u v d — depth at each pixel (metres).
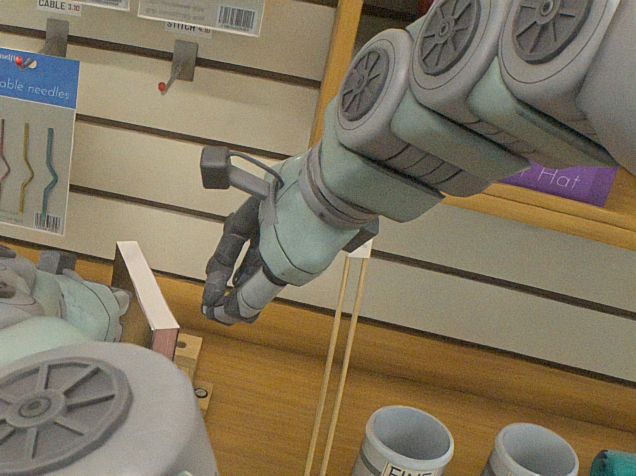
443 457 0.832
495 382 1.052
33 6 0.976
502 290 0.991
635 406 1.010
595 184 0.742
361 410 1.033
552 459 0.878
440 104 0.416
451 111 0.418
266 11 0.908
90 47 0.985
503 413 1.046
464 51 0.400
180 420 0.222
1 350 0.287
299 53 0.921
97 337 0.615
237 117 0.978
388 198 0.520
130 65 0.982
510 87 0.363
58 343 0.285
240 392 1.044
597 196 0.747
